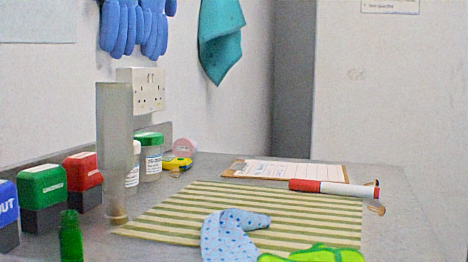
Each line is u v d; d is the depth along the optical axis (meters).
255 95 1.905
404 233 0.495
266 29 2.054
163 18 0.876
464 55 1.438
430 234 0.490
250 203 0.603
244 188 0.679
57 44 0.600
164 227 0.504
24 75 0.540
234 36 1.171
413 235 0.488
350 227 0.512
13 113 0.526
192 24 1.114
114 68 0.761
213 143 1.360
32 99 0.559
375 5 1.495
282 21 2.284
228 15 1.134
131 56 0.817
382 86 1.533
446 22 1.438
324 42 1.564
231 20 1.141
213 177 0.749
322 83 1.588
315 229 0.506
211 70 1.224
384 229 0.509
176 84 1.042
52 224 0.478
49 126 0.599
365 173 0.799
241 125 1.694
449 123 1.487
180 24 1.037
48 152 0.600
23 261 0.330
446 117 1.487
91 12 0.675
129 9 0.739
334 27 1.546
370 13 1.504
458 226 1.528
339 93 1.577
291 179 0.670
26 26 0.532
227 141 1.514
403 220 0.540
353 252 0.397
